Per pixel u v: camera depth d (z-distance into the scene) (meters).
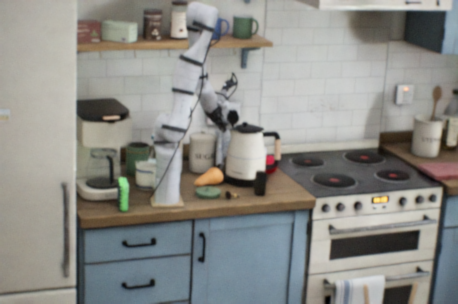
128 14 3.823
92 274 3.452
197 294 3.641
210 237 3.598
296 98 4.211
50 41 3.063
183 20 3.773
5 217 3.184
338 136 4.350
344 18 4.180
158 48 3.700
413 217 3.920
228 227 3.603
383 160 4.199
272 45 3.875
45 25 3.041
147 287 3.508
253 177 3.754
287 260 3.757
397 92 4.368
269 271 3.742
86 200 3.507
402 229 3.917
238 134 3.728
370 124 4.395
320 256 3.805
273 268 3.744
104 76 3.856
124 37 3.685
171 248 3.540
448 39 4.036
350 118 4.345
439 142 4.279
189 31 3.426
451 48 4.055
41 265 3.285
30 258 3.262
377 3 3.662
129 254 3.483
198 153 3.861
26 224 3.220
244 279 3.710
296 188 3.769
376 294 3.877
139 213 3.413
